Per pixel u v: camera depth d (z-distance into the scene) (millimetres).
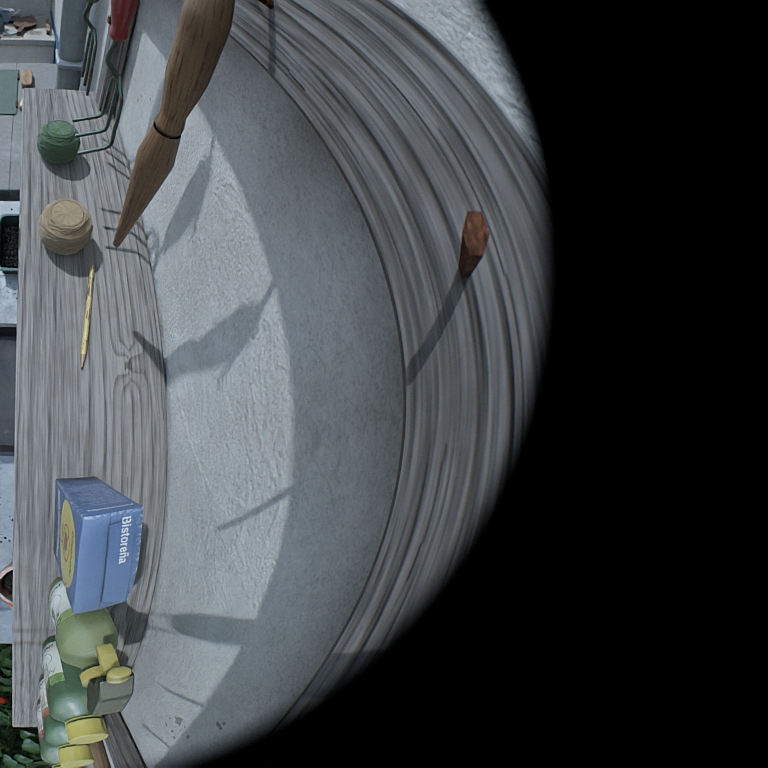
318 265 147
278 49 101
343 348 115
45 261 466
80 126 608
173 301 394
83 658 90
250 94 201
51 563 270
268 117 184
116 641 110
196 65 135
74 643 113
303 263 163
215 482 225
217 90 253
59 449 349
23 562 272
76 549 171
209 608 118
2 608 473
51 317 428
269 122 184
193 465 277
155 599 221
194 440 290
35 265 463
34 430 360
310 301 154
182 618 142
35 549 282
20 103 1437
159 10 334
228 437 228
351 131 69
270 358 193
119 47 488
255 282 224
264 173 204
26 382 388
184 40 128
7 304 904
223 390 255
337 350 120
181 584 191
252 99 200
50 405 375
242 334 238
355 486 61
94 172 548
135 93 501
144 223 506
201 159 311
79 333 418
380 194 58
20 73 1639
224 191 271
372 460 57
